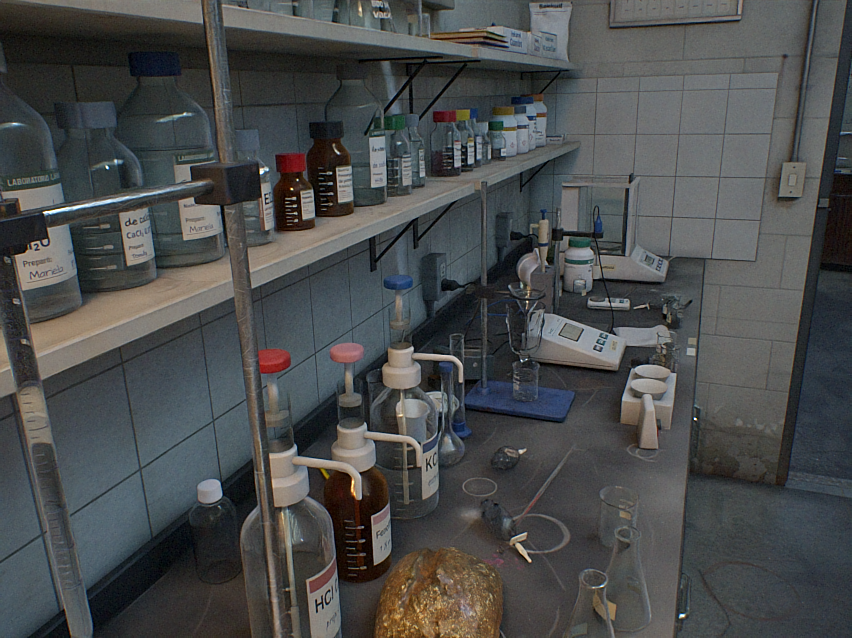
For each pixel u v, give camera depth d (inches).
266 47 38.41
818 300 200.70
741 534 96.90
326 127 41.60
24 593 30.21
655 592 34.83
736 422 107.94
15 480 29.29
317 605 29.50
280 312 46.80
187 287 27.72
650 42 96.83
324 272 51.79
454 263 78.94
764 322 102.11
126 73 32.78
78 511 32.53
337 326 54.46
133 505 35.79
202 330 39.55
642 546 38.36
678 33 95.24
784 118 93.55
